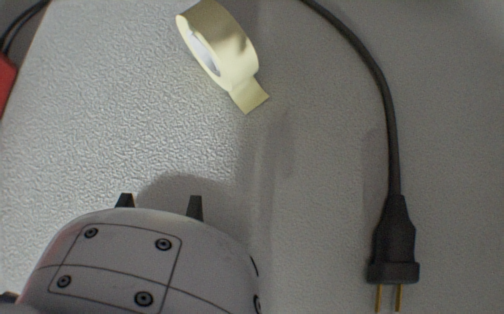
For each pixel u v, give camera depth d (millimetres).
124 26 234
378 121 199
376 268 156
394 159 185
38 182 202
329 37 219
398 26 220
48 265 73
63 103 218
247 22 226
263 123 203
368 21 222
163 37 227
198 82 214
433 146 193
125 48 227
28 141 211
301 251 181
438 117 198
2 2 268
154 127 207
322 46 217
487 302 160
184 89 213
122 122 210
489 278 165
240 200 191
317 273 176
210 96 211
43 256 81
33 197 199
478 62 209
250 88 208
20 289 180
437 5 225
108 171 201
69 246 79
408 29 219
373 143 196
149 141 204
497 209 177
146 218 90
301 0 227
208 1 169
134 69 221
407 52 213
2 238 191
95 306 60
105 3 244
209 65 201
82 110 215
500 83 203
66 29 240
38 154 208
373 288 171
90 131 209
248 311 79
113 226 85
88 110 214
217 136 203
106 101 215
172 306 66
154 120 208
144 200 194
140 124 208
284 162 196
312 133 200
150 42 227
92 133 209
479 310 159
